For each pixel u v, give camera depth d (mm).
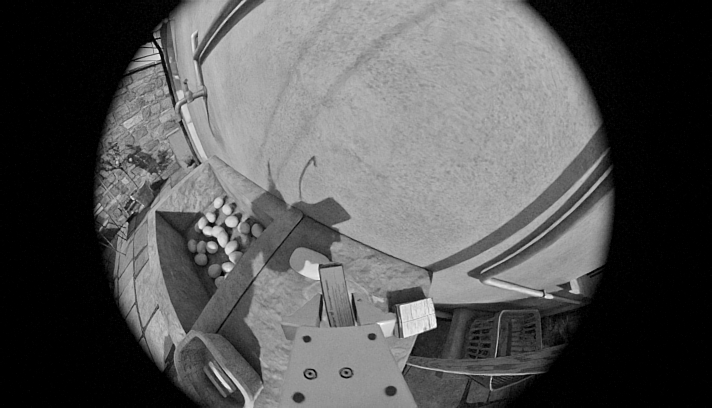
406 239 243
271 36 84
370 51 83
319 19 64
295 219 341
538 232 86
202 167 457
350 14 56
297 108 160
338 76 113
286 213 350
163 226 231
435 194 158
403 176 164
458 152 113
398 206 200
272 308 185
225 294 169
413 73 85
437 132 112
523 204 91
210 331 94
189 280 214
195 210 466
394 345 157
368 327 73
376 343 56
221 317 130
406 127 124
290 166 254
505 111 60
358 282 253
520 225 105
